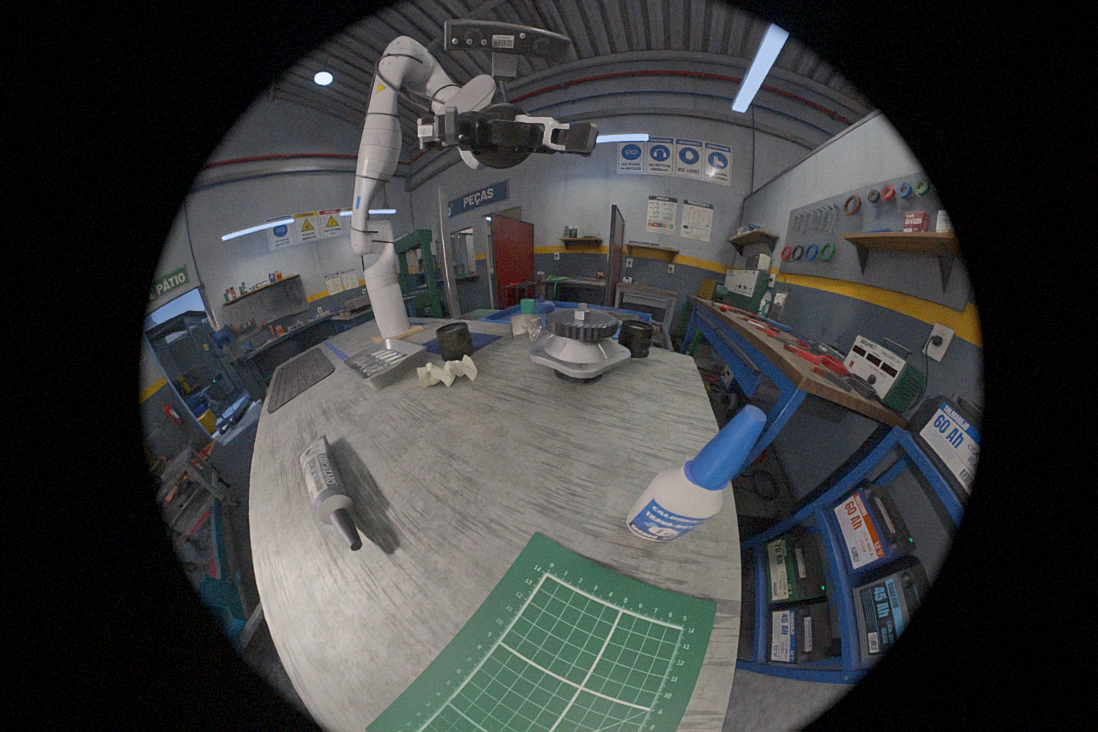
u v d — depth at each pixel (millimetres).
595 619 63
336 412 186
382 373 229
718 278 1930
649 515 86
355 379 262
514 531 110
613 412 213
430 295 1886
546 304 809
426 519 107
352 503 93
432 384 242
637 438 181
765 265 1033
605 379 270
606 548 101
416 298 1977
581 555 97
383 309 377
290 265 1211
